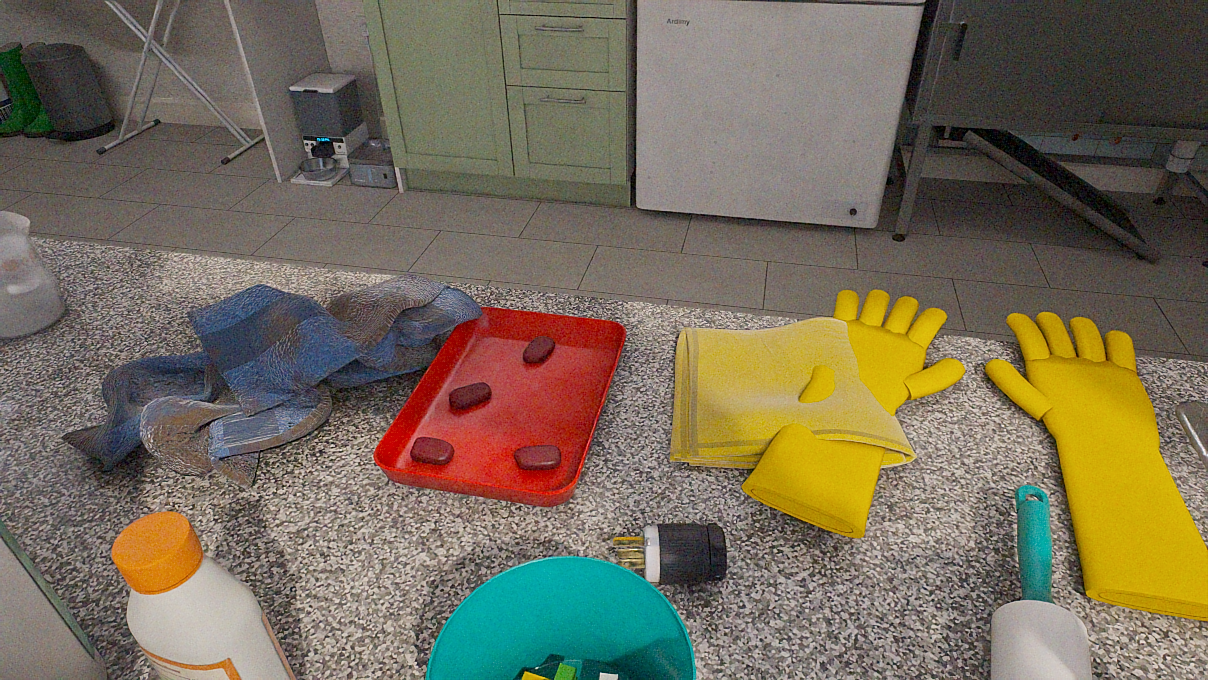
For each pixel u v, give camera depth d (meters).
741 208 2.765
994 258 2.605
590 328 0.719
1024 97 2.299
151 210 3.002
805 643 0.471
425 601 0.500
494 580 0.408
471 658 0.413
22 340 0.744
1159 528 0.518
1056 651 0.412
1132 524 0.522
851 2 2.318
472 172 2.944
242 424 0.614
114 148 3.527
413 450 0.596
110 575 0.520
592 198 2.977
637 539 0.503
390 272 2.593
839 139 2.543
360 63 3.399
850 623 0.482
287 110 3.172
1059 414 0.614
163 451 0.575
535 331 0.732
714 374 0.667
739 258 2.632
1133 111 2.278
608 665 0.459
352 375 0.656
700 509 0.559
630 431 0.627
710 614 0.489
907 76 2.392
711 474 0.587
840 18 2.327
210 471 0.598
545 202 3.005
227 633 0.355
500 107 2.762
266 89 3.027
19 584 0.386
